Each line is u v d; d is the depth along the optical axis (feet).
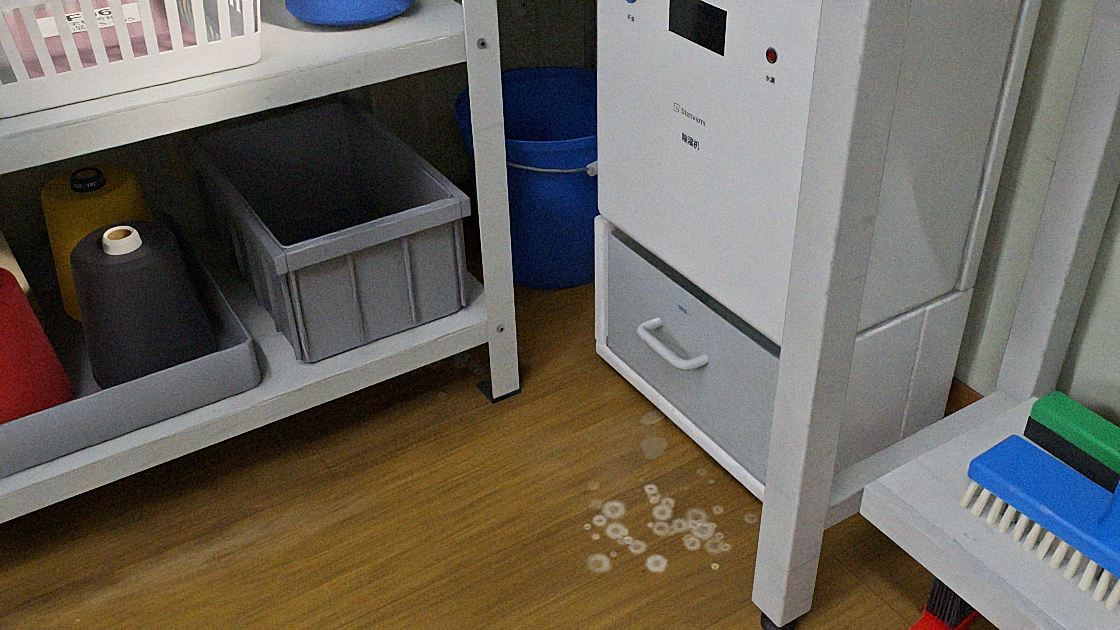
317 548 3.593
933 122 2.985
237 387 3.630
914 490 2.976
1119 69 2.731
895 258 3.205
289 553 3.578
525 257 4.754
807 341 2.607
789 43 2.778
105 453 3.423
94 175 3.858
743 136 3.066
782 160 2.952
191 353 3.593
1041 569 2.731
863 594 3.375
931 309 3.453
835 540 3.566
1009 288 3.560
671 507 3.711
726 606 3.349
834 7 2.176
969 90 3.002
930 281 3.370
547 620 3.321
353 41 3.291
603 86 3.632
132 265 3.360
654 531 3.620
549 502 3.745
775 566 3.072
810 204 2.435
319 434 4.075
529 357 4.446
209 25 3.419
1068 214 2.998
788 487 2.883
